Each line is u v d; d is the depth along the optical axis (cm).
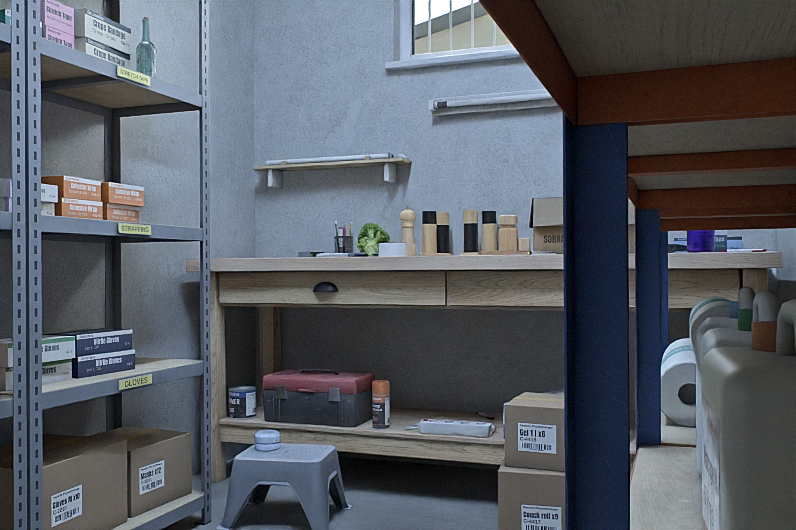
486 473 312.1
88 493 208.3
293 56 350.2
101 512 213.2
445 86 325.1
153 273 288.5
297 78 349.5
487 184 318.9
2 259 224.4
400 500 276.2
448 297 269.5
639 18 40.5
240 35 346.5
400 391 332.3
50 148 241.7
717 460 61.3
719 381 60.8
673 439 132.0
